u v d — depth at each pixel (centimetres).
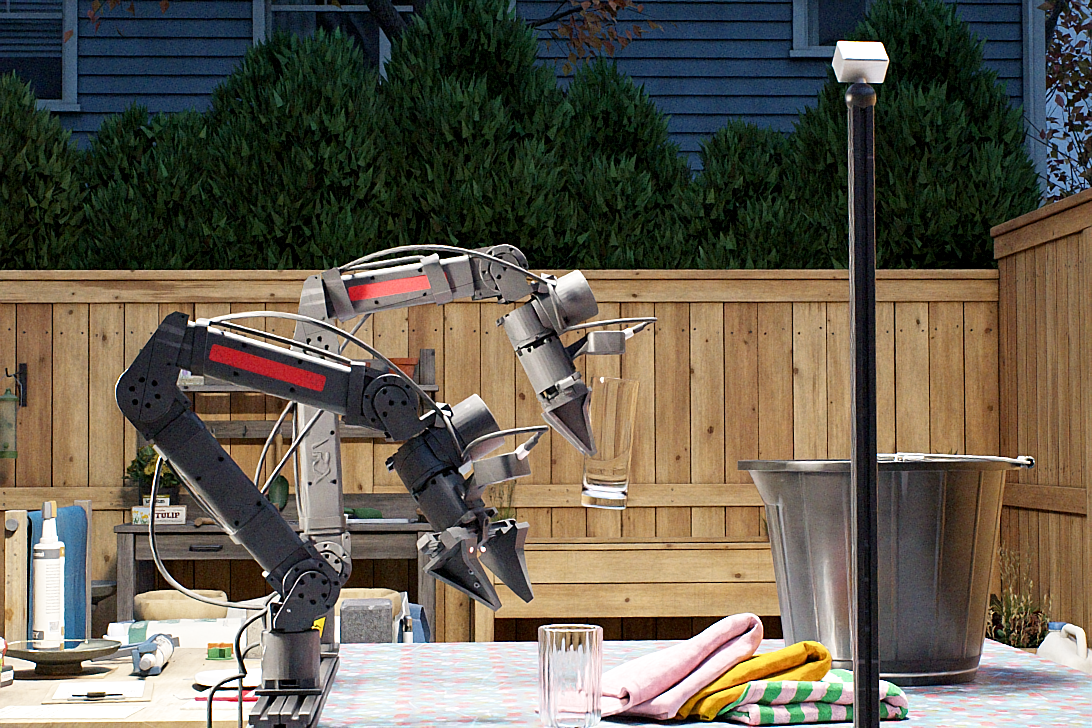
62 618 414.8
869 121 187.4
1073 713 224.2
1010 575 762.9
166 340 215.9
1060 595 769.4
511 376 847.1
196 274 839.9
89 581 557.0
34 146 946.5
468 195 926.7
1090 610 726.8
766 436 850.6
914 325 854.8
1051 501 774.6
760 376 851.4
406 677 261.5
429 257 262.1
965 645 251.5
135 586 780.1
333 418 257.9
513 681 256.6
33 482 837.3
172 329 216.0
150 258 927.7
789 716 215.5
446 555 216.2
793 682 217.5
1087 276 729.2
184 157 941.7
